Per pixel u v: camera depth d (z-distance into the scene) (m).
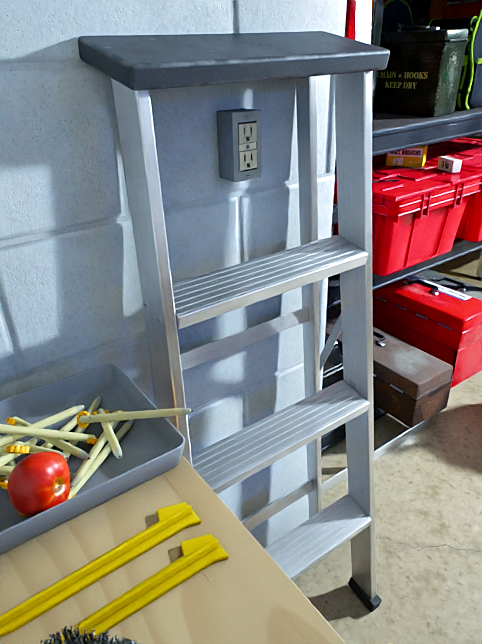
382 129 1.318
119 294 0.808
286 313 1.054
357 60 0.725
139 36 0.668
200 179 0.817
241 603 0.460
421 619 1.252
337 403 0.997
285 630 0.439
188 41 0.672
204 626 0.444
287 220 0.957
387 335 1.911
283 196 0.930
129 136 0.625
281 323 0.993
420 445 1.774
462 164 1.611
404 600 1.294
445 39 1.374
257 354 1.049
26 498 0.506
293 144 0.900
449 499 1.567
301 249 0.870
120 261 0.788
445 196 1.442
